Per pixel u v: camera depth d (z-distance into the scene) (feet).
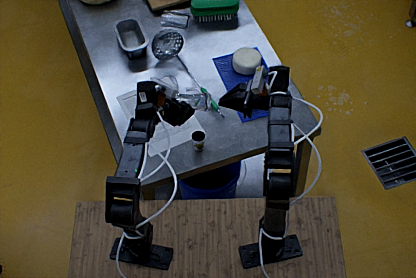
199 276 6.747
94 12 8.780
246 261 6.794
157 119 6.401
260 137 7.503
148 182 7.190
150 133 6.090
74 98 11.731
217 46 8.354
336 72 11.920
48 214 10.357
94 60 8.271
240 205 7.223
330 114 11.363
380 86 11.699
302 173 8.293
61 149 11.086
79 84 11.921
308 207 7.185
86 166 10.870
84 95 11.766
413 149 10.894
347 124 11.227
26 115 11.535
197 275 6.754
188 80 8.034
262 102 6.525
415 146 10.923
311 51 12.238
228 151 7.402
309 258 6.831
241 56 7.984
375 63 12.021
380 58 12.089
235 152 7.391
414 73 11.855
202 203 7.251
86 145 11.120
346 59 12.098
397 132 11.100
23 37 12.659
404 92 11.604
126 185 5.719
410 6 12.864
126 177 5.650
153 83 6.304
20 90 11.876
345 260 9.760
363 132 11.120
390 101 11.494
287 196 5.838
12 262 9.890
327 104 11.494
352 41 12.359
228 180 9.583
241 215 7.150
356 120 11.272
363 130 11.144
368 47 12.258
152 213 7.195
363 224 10.102
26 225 10.253
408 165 10.711
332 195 10.417
